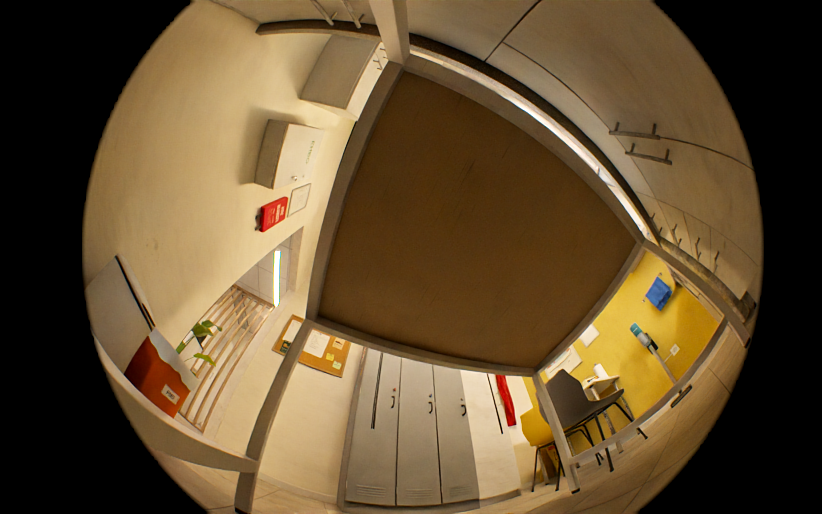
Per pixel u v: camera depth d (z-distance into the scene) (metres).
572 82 0.297
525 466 1.189
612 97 0.242
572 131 0.502
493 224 0.614
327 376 1.593
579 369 1.713
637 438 0.457
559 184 0.556
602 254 0.675
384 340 0.816
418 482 0.732
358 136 0.458
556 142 0.463
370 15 0.299
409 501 0.584
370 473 0.713
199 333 1.208
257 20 0.221
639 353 1.089
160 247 0.327
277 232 1.375
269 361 1.398
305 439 0.975
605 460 0.509
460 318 0.777
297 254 2.031
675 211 0.365
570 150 0.470
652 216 0.552
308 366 1.578
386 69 0.382
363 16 0.298
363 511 0.448
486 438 1.183
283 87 0.685
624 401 0.930
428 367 1.683
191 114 0.275
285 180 0.981
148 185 0.206
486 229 0.620
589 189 0.559
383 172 0.541
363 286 0.701
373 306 0.741
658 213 0.509
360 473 0.691
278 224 1.349
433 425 1.181
